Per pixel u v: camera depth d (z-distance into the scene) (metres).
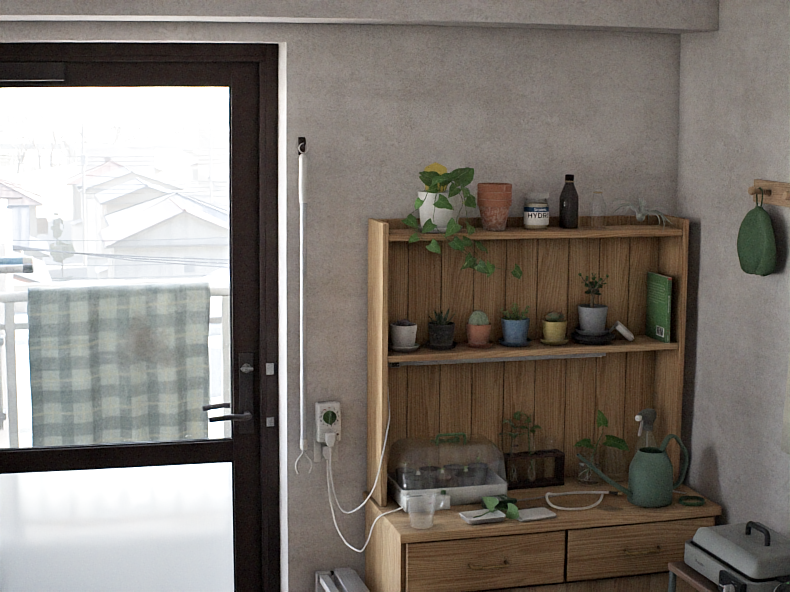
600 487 3.850
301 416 3.704
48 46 3.553
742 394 3.607
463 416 3.842
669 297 3.812
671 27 3.632
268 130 3.739
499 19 3.502
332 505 3.798
